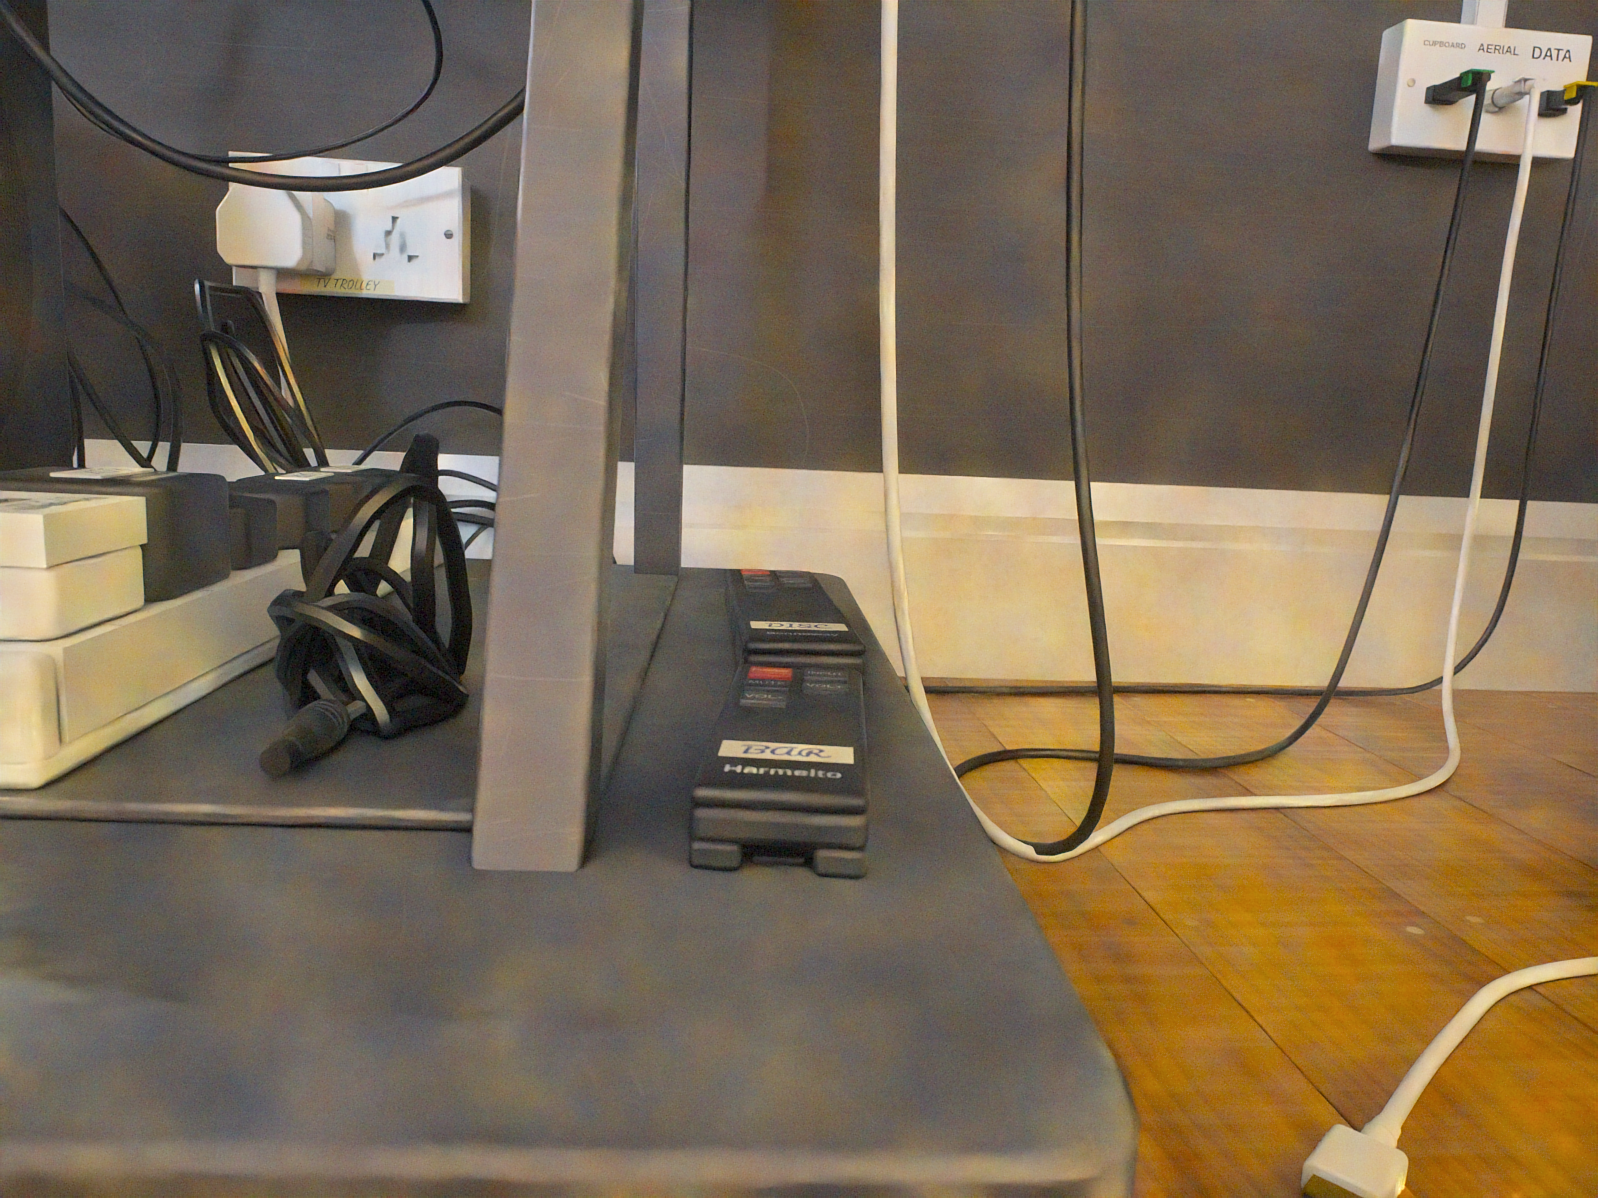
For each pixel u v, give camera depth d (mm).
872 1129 165
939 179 824
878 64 806
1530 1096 356
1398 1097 339
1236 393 874
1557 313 890
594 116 275
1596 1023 402
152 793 268
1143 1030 383
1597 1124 343
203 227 778
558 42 277
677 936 221
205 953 205
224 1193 153
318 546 334
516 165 792
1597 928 480
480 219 796
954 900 243
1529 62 823
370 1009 190
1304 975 427
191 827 261
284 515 433
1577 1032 395
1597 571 909
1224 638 886
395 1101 166
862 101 809
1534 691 919
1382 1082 359
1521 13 847
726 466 843
